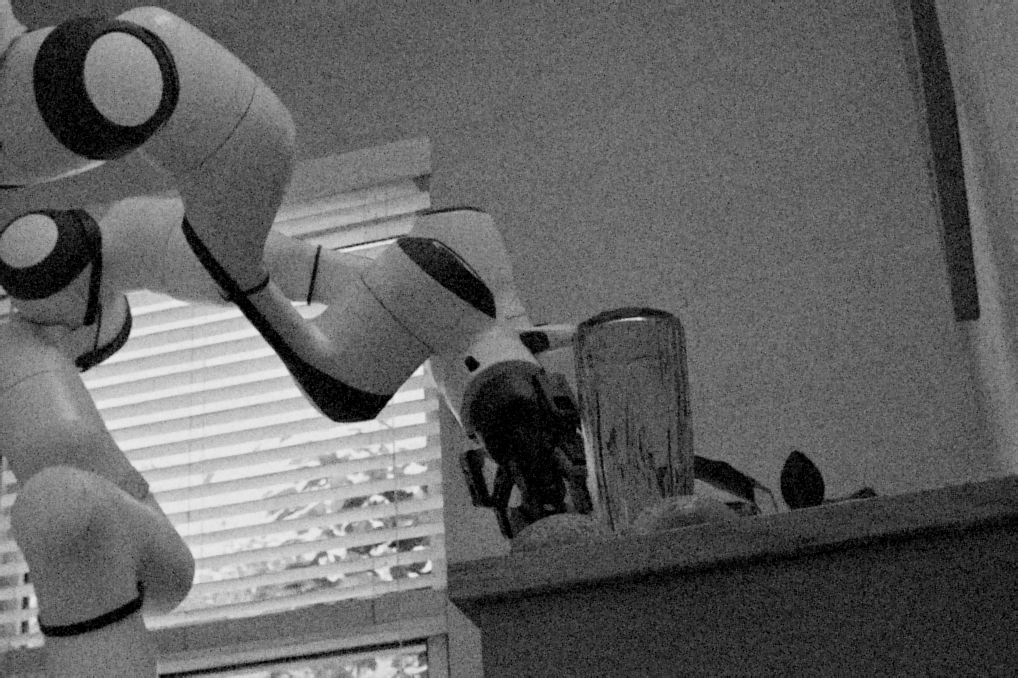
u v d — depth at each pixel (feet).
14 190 10.996
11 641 9.826
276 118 4.682
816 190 9.464
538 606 3.557
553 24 10.392
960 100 3.451
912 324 8.994
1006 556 3.341
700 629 3.446
